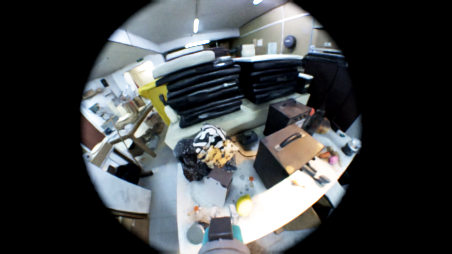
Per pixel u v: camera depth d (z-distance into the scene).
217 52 0.741
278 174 0.253
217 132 0.417
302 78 0.647
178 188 0.463
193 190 0.447
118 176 1.124
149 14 1.037
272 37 2.106
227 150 0.469
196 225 0.259
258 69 0.500
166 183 1.202
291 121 0.396
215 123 0.612
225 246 0.060
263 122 0.743
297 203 0.301
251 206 0.313
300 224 0.440
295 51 1.703
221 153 0.449
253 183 0.427
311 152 0.229
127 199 0.690
